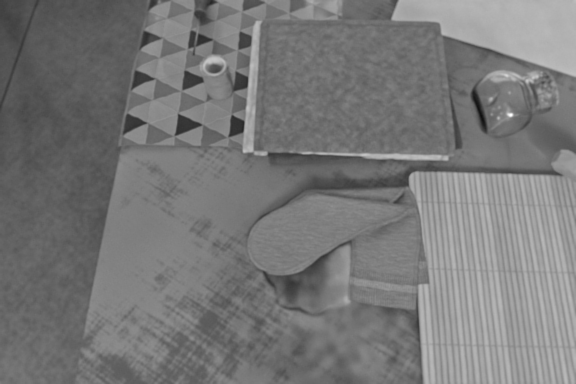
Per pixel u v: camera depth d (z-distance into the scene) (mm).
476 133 584
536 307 493
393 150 541
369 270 510
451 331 485
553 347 476
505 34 643
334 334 490
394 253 517
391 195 543
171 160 574
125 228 540
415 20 654
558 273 507
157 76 618
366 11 665
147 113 593
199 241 532
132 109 597
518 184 550
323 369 476
